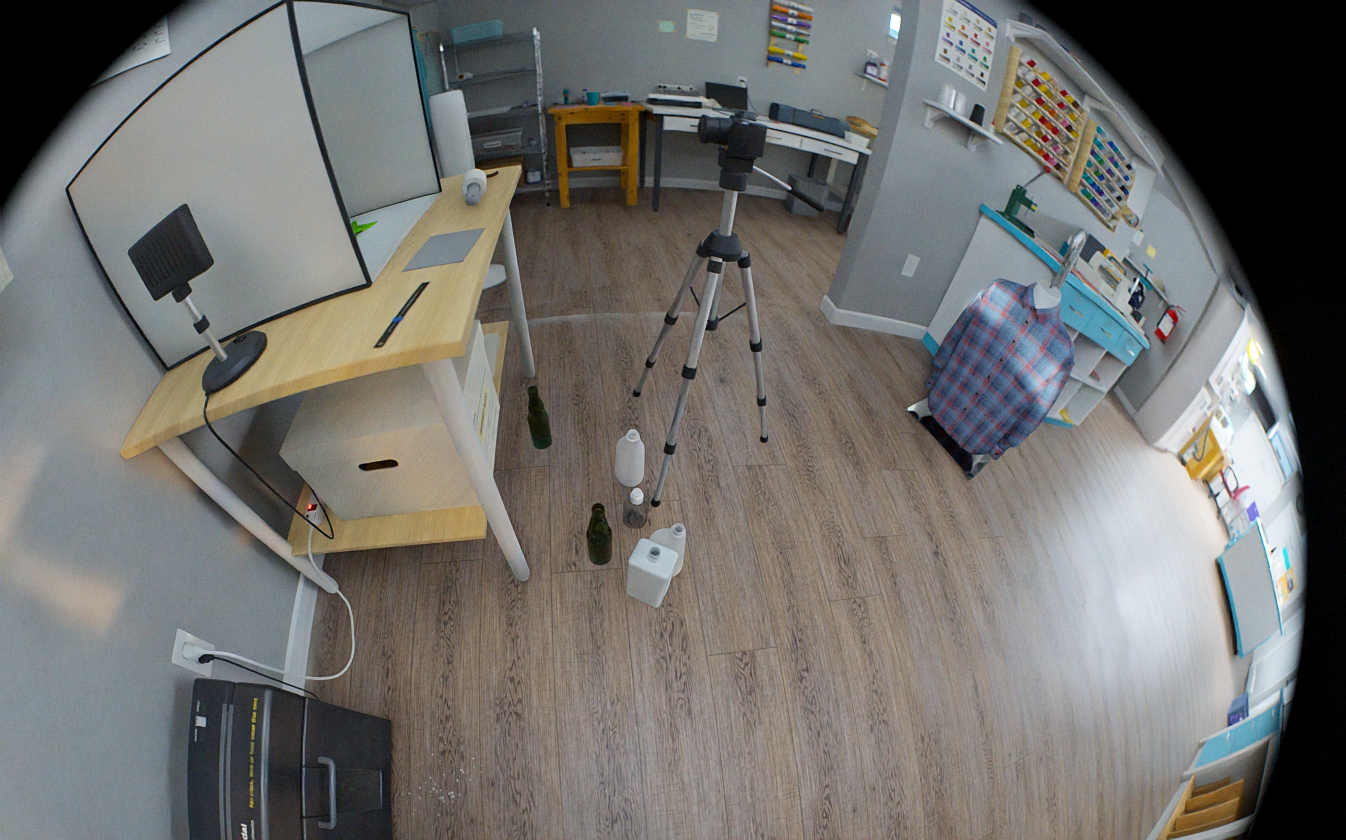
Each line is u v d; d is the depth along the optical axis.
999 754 0.815
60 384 0.224
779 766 0.872
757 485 1.213
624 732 0.920
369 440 0.677
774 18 1.043
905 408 1.395
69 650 0.273
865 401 1.398
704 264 1.851
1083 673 0.878
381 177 0.628
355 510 0.869
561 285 1.737
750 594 1.063
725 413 1.343
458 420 0.569
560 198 2.222
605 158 2.003
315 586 1.066
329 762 0.593
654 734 0.917
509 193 0.665
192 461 0.535
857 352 1.544
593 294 1.691
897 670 0.956
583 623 1.036
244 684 0.510
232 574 0.734
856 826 0.788
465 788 0.859
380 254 0.539
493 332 1.201
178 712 0.509
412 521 0.895
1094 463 1.357
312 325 0.455
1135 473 1.373
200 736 0.461
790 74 1.513
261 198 0.301
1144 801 0.541
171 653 0.522
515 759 0.893
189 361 0.475
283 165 0.273
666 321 1.000
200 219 0.277
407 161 0.610
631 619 1.040
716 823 0.821
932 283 1.345
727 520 1.160
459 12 1.003
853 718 0.910
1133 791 0.593
